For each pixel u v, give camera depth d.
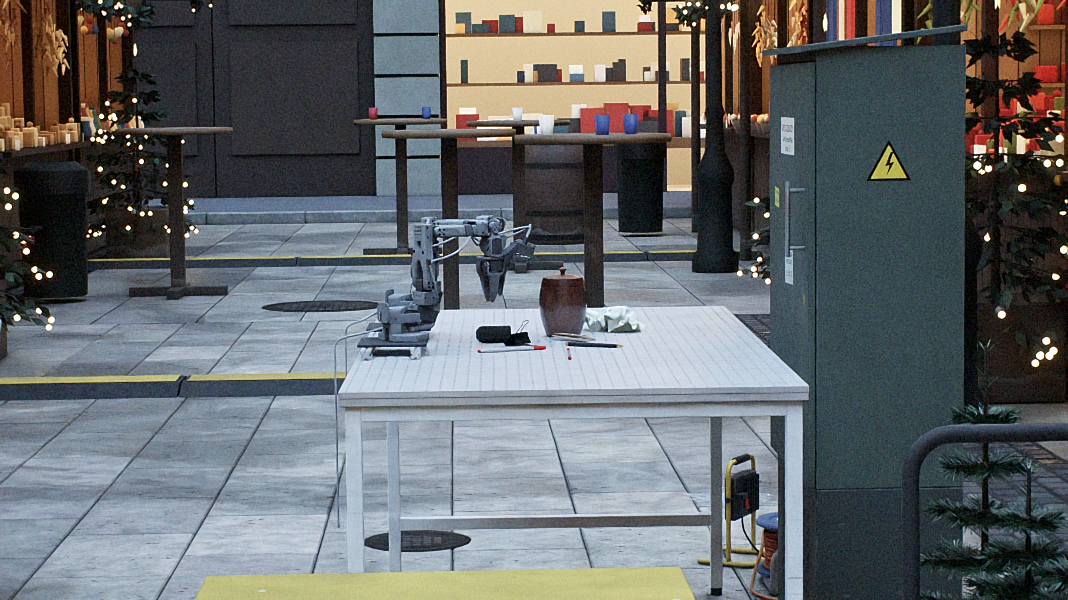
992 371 9.258
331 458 8.112
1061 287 9.185
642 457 8.045
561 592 3.373
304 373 10.128
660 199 20.155
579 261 17.242
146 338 12.202
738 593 5.857
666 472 7.726
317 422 9.007
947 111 4.925
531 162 19.169
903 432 4.989
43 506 7.225
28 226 14.261
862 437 4.987
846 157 4.927
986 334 9.242
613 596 3.342
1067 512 6.925
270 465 7.976
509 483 7.546
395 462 5.787
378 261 17.238
